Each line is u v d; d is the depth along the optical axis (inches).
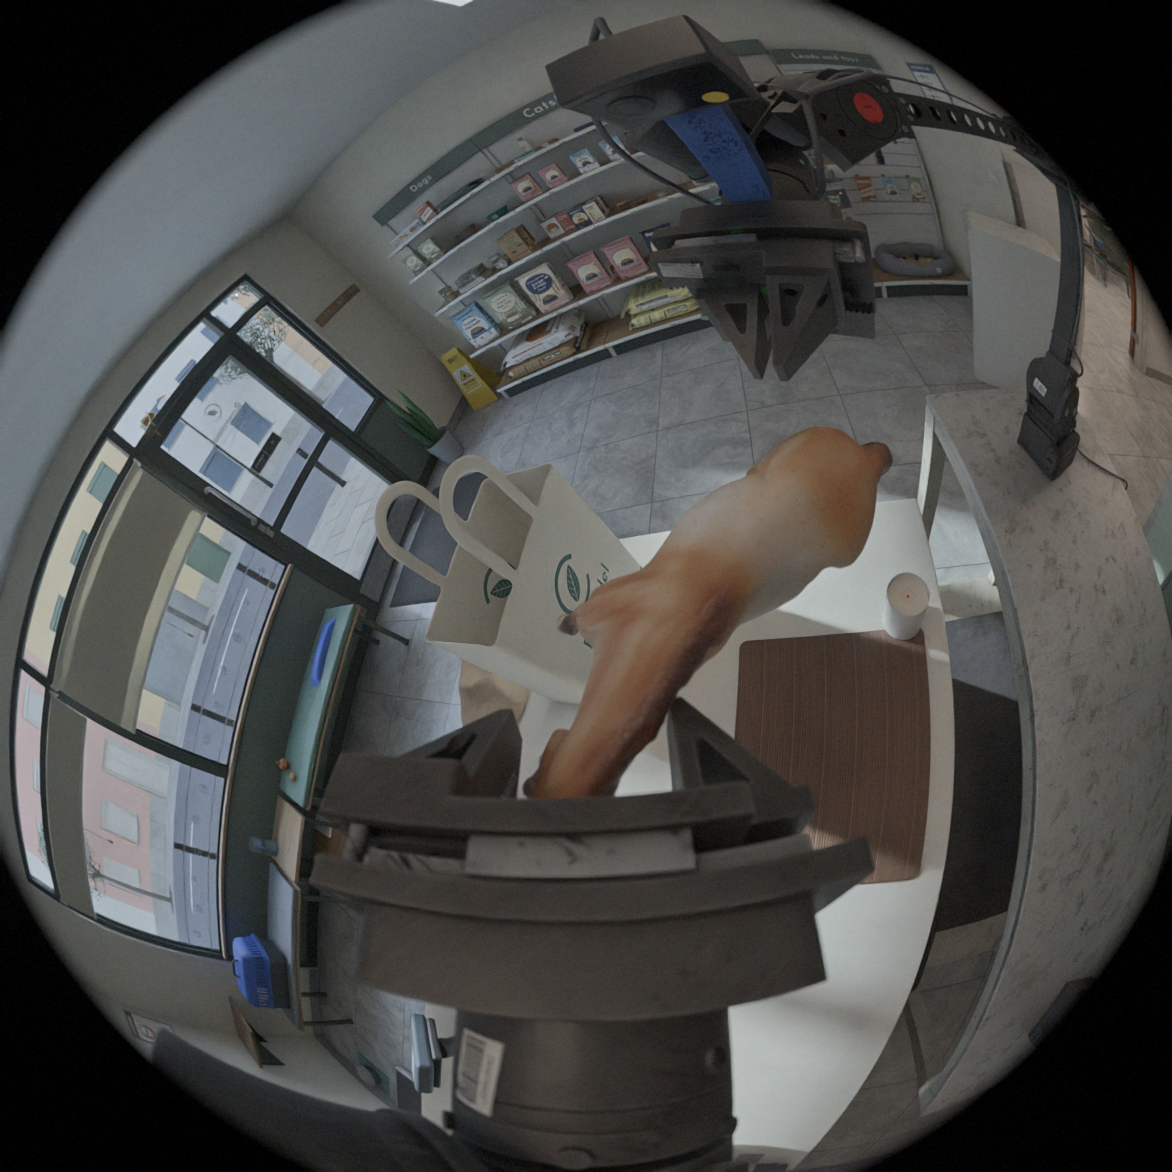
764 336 6.63
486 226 78.15
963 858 23.90
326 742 93.91
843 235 4.28
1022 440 14.95
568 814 2.75
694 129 3.72
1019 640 13.26
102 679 41.77
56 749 25.34
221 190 26.45
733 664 21.82
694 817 2.61
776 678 20.15
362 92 27.36
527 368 116.49
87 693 37.40
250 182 33.18
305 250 81.51
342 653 83.23
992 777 25.86
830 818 15.63
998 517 15.52
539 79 41.46
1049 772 9.31
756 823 3.36
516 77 40.38
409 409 110.35
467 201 77.90
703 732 4.38
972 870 22.48
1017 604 13.55
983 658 31.55
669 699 4.45
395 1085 38.08
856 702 17.40
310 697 81.37
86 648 38.81
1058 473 12.76
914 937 10.20
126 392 44.34
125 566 49.54
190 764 59.58
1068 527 12.13
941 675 15.44
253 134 17.06
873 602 18.95
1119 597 8.50
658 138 4.58
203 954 40.35
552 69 2.45
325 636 85.73
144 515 53.68
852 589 19.88
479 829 2.69
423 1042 12.86
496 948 2.04
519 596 17.40
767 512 5.14
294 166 42.32
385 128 50.36
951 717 14.33
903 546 19.03
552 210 80.95
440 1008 18.93
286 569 89.69
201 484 68.61
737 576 5.16
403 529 123.64
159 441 56.72
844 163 4.08
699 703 21.85
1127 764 5.12
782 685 19.83
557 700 25.80
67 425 28.65
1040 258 15.98
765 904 2.09
